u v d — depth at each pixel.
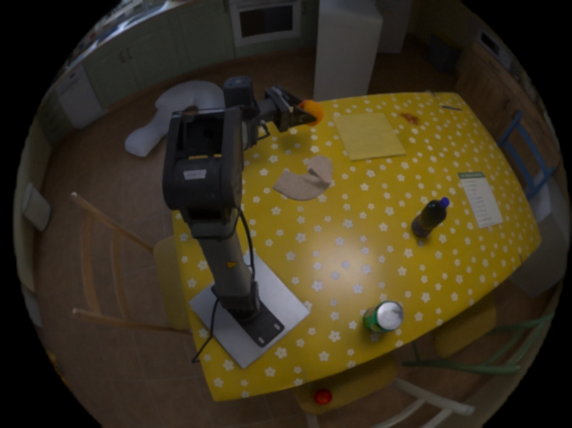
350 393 0.768
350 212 0.717
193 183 0.279
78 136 1.936
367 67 1.470
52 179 1.723
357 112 0.881
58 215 1.553
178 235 0.688
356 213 0.716
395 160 0.793
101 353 1.154
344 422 1.059
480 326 0.836
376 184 0.755
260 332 0.557
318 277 0.645
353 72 1.527
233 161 0.283
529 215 0.719
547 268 0.962
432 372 1.149
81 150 1.839
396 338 0.577
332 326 0.595
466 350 1.181
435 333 0.848
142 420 0.986
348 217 0.711
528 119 1.223
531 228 0.695
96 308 0.525
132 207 1.572
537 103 1.120
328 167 0.773
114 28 1.307
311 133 0.833
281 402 1.119
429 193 0.745
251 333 0.564
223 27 1.709
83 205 0.597
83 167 1.746
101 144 1.843
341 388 0.779
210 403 1.100
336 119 0.857
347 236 0.689
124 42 1.381
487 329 0.825
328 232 0.693
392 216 0.712
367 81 1.579
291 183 0.748
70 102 1.529
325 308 0.613
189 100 1.870
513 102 1.340
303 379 0.542
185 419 1.039
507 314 1.241
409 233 0.691
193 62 1.947
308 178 0.746
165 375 1.150
